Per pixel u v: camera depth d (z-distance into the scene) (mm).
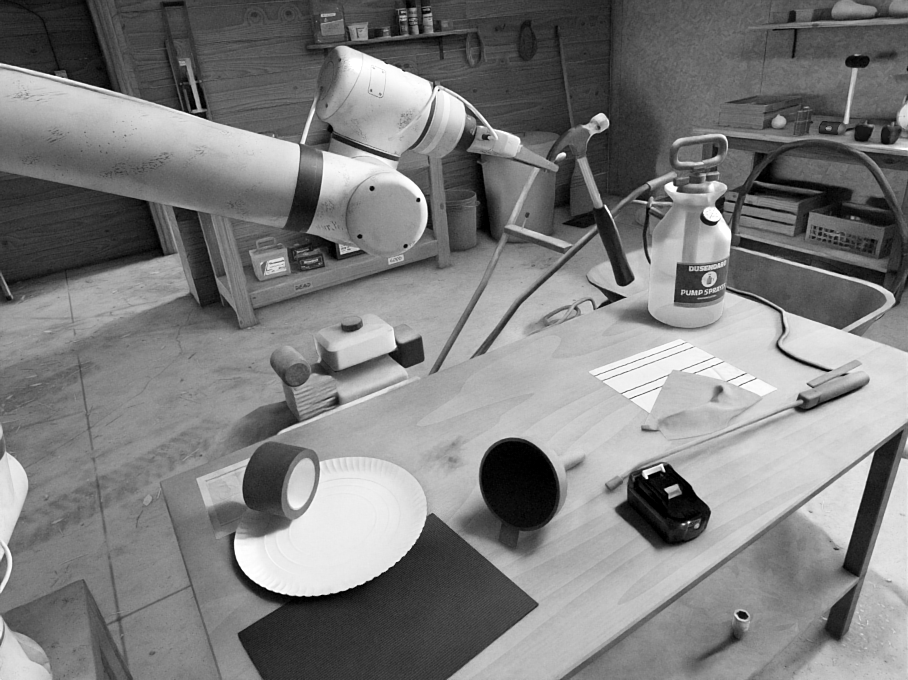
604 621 775
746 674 1240
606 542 891
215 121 3518
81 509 2214
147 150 607
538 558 876
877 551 1744
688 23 4236
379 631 788
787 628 1322
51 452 2556
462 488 1022
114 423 2718
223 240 3274
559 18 4523
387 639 777
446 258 4087
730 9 3954
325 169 685
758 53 3888
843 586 1403
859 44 3392
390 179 694
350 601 834
